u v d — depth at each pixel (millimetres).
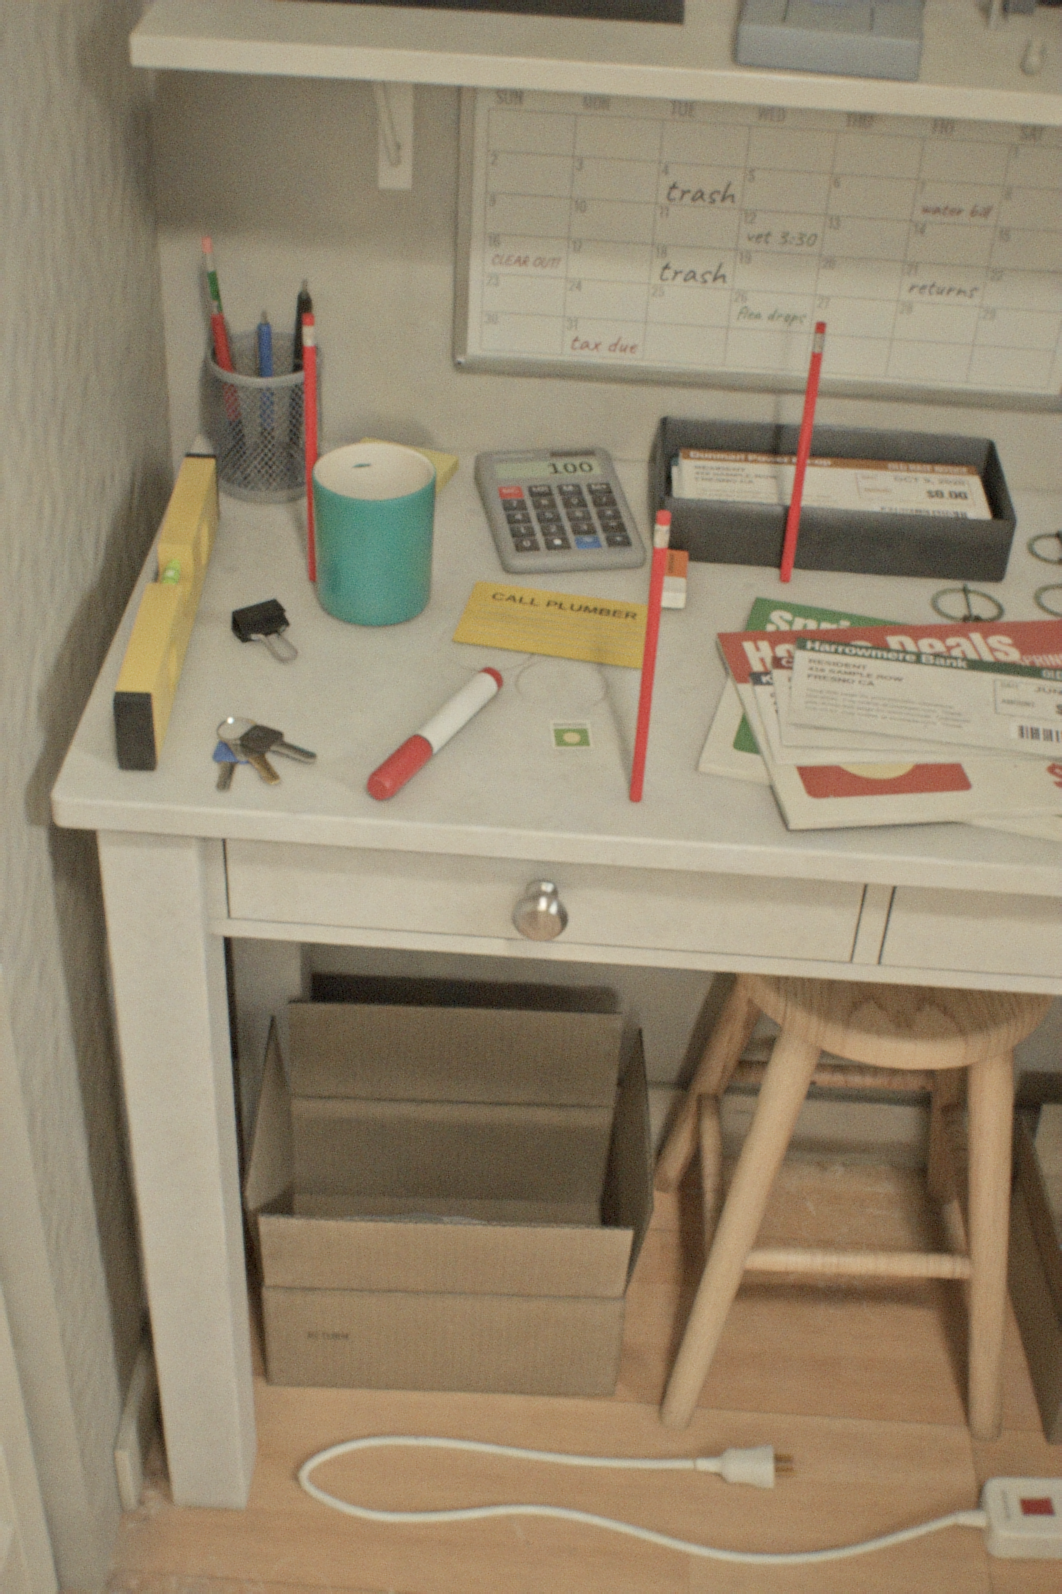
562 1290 1622
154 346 1431
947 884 1146
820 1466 1667
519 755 1198
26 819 1177
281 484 1419
